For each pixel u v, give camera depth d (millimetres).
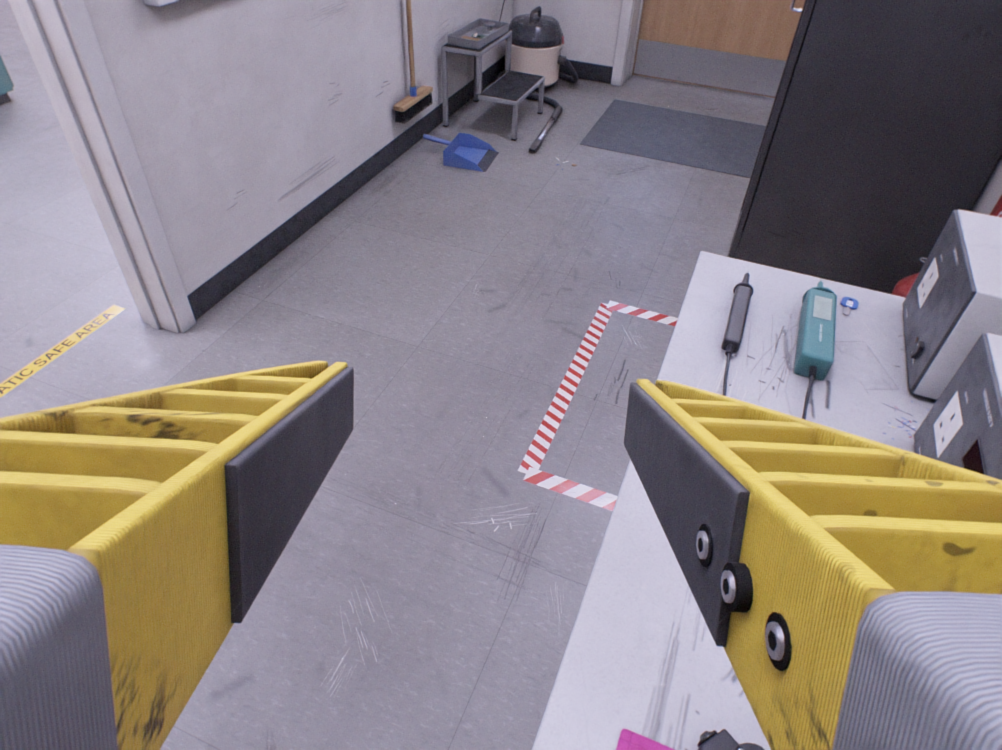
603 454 1845
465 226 2738
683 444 72
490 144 3348
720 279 990
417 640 1433
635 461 94
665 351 2187
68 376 1999
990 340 642
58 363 2039
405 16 2910
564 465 1811
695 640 573
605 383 2061
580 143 3389
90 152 1775
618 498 683
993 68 1646
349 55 2608
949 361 763
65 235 2579
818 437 77
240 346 2129
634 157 3294
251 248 2379
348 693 1346
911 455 67
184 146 1973
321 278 2426
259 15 2107
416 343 2171
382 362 2096
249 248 2373
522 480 1767
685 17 3875
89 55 1609
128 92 1750
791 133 1913
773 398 802
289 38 2264
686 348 867
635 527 657
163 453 57
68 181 2902
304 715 1312
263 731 1288
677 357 853
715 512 61
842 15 1695
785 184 2007
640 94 3953
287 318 2244
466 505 1701
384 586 1525
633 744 508
